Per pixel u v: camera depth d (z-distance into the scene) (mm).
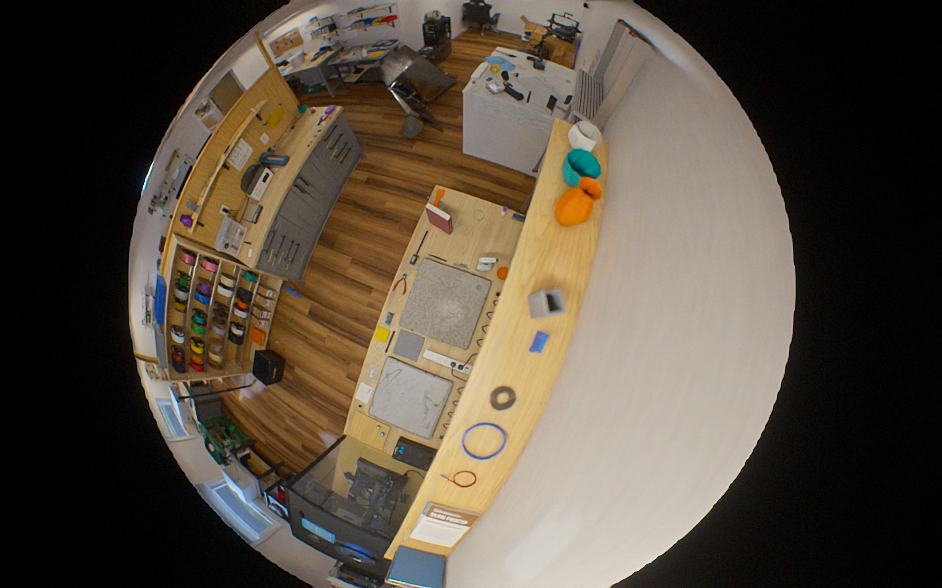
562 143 662
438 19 1903
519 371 580
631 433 242
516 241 1569
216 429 1627
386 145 2549
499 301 601
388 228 2415
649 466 170
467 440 557
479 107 1753
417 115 2059
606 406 335
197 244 1087
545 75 1671
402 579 274
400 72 1903
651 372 263
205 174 921
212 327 1389
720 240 175
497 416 566
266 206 1517
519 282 607
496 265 1550
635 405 266
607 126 705
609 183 622
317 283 2348
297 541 918
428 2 1539
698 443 114
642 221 404
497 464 547
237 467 1309
